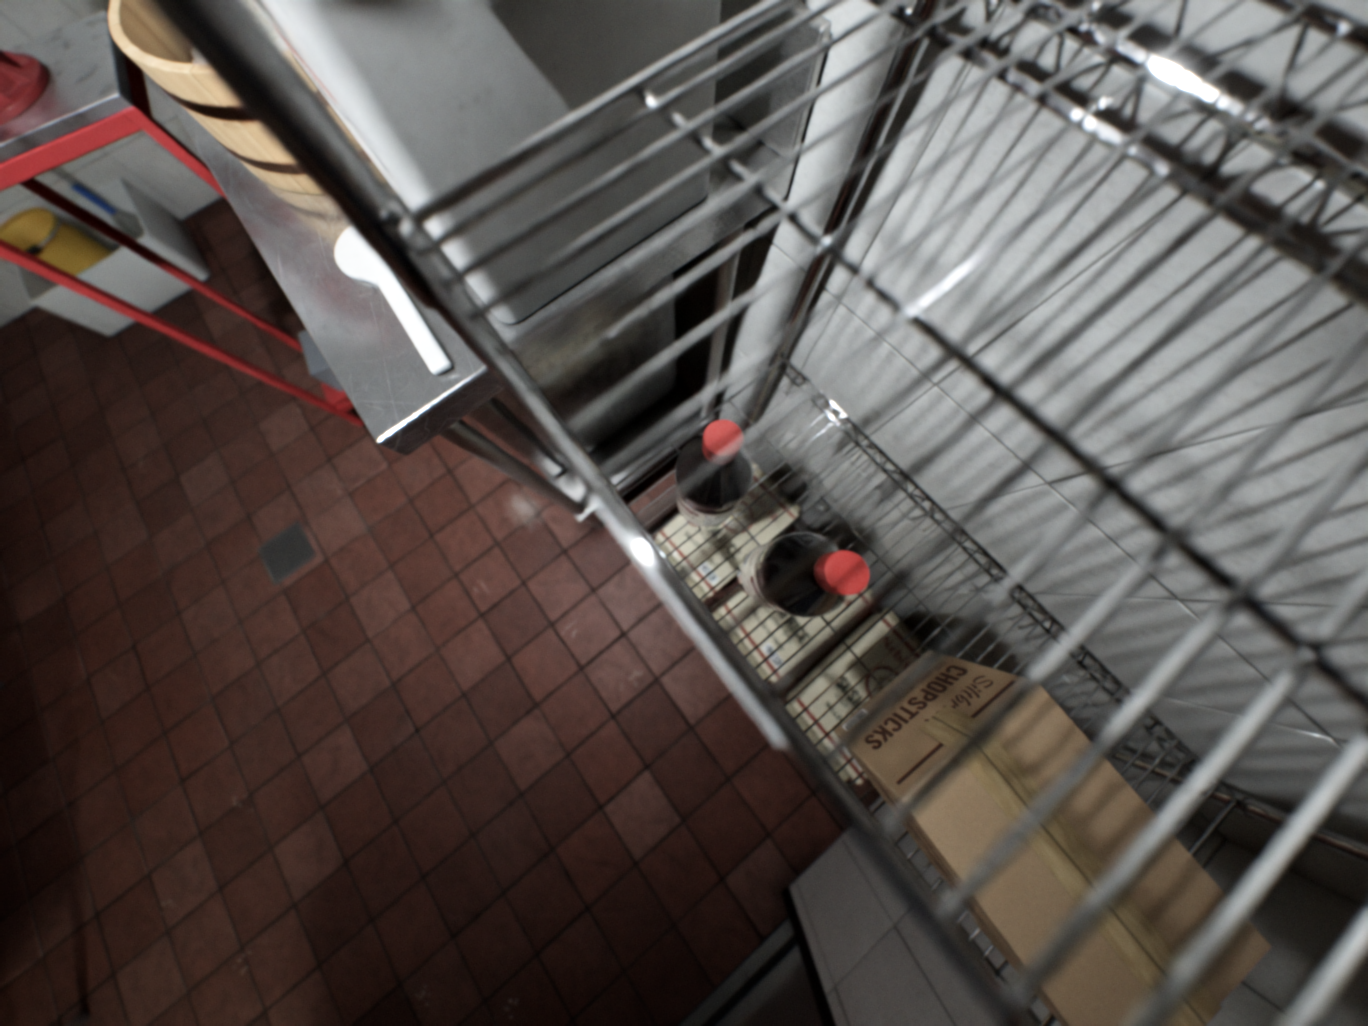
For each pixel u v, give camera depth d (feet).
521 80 0.700
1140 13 0.623
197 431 4.445
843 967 2.320
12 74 1.713
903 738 1.211
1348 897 1.365
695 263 2.212
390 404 1.102
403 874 3.223
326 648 3.734
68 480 4.365
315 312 1.202
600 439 3.084
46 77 1.784
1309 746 1.150
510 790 3.348
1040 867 0.966
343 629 3.773
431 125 0.670
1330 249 0.621
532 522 3.959
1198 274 0.754
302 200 1.333
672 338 2.560
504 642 3.670
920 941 2.165
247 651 3.763
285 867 3.278
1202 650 1.237
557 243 1.016
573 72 0.741
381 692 3.611
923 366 1.416
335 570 3.932
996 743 1.039
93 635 3.881
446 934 3.103
